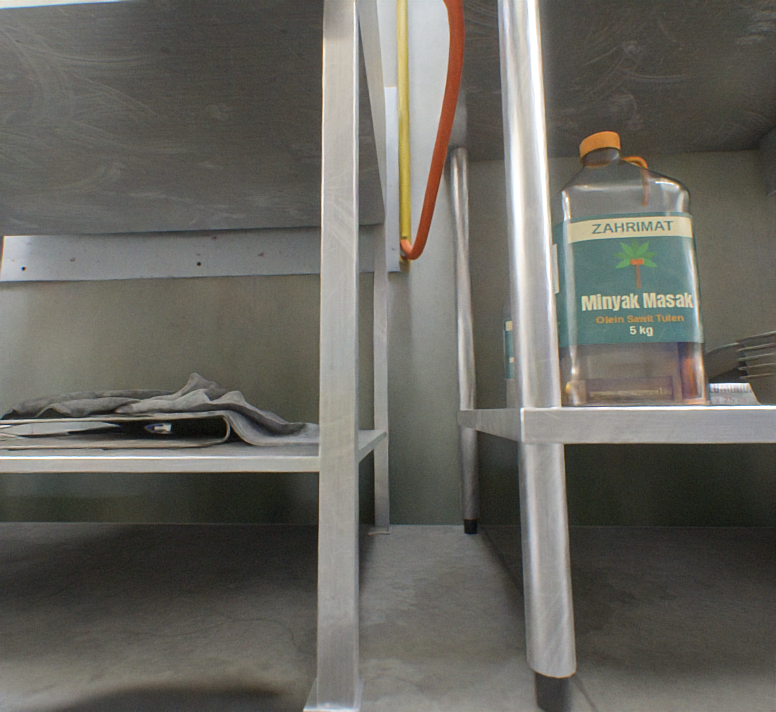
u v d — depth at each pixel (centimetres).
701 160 100.2
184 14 46.6
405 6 104.8
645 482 92.2
